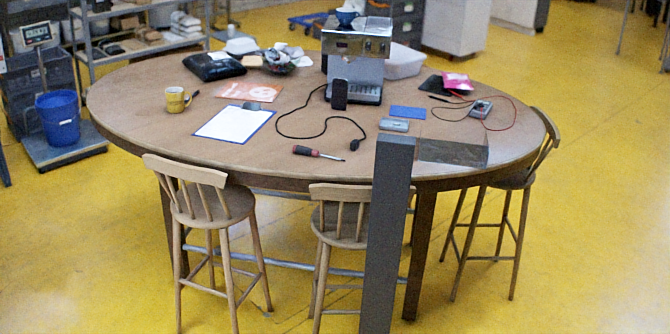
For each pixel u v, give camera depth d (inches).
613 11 397.24
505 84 224.06
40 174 143.41
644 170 163.02
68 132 148.27
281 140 82.75
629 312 105.75
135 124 85.45
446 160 79.55
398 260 73.09
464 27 233.07
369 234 71.79
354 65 97.36
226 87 100.22
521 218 100.96
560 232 131.64
